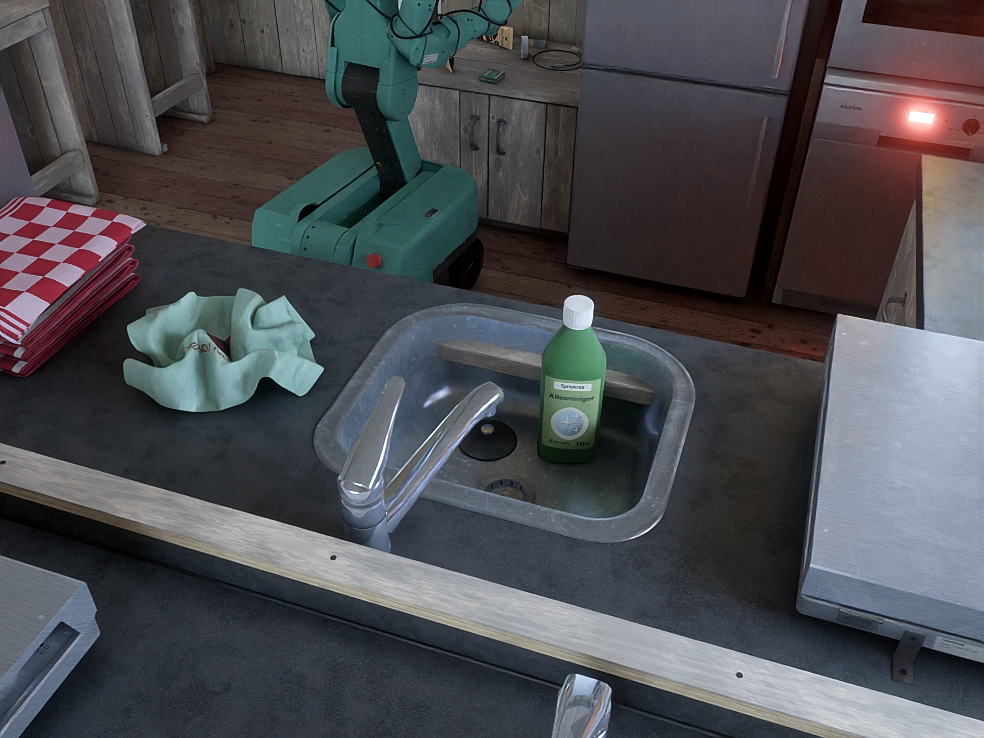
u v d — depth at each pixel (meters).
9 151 1.559
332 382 1.328
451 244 2.893
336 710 0.936
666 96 2.744
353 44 2.620
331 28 2.629
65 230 1.432
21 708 0.877
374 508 1.029
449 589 0.966
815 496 1.099
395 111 2.661
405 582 0.972
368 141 2.859
